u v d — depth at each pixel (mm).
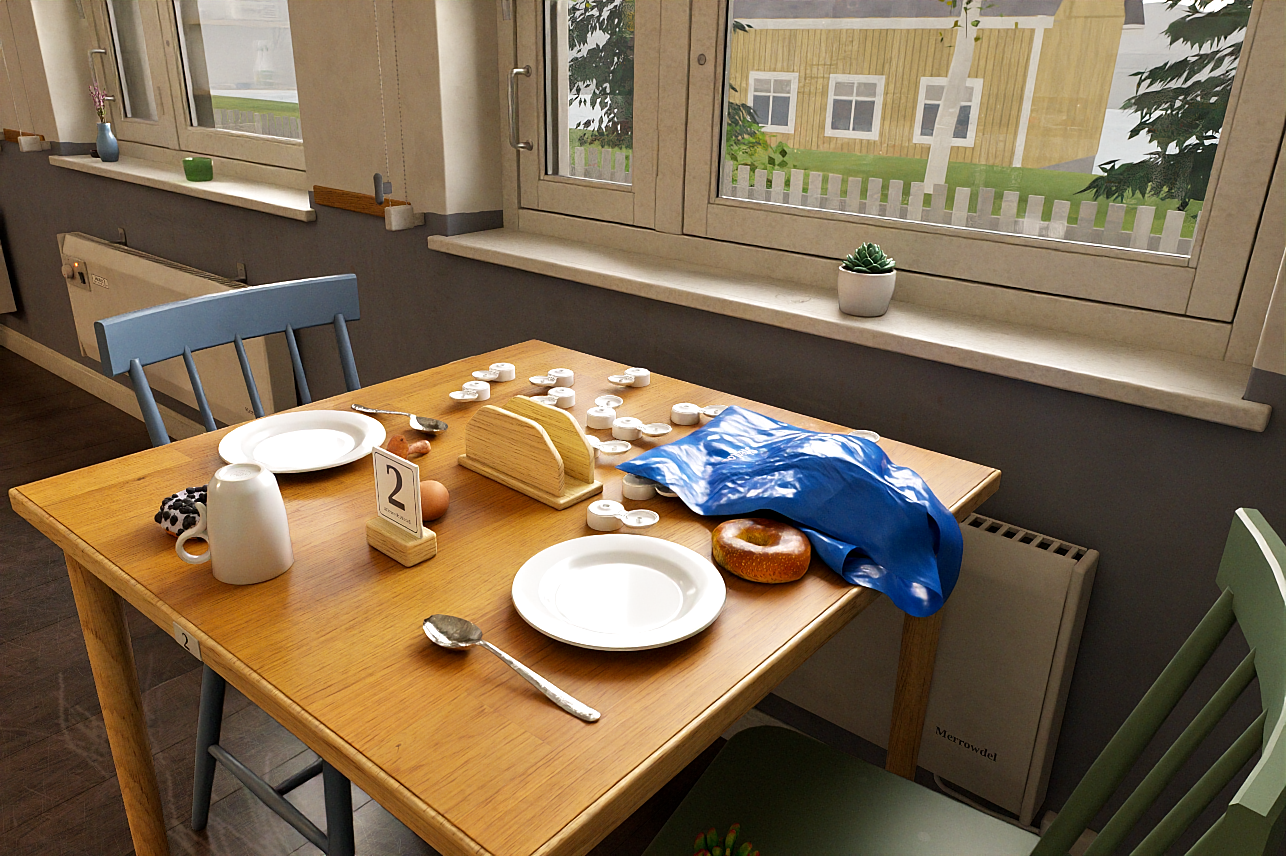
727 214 1653
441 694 721
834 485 933
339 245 2177
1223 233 1187
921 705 1229
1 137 3311
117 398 3281
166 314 1339
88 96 3066
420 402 1308
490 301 1887
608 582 862
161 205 2698
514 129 1868
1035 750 1265
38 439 3036
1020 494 1284
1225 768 672
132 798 1180
